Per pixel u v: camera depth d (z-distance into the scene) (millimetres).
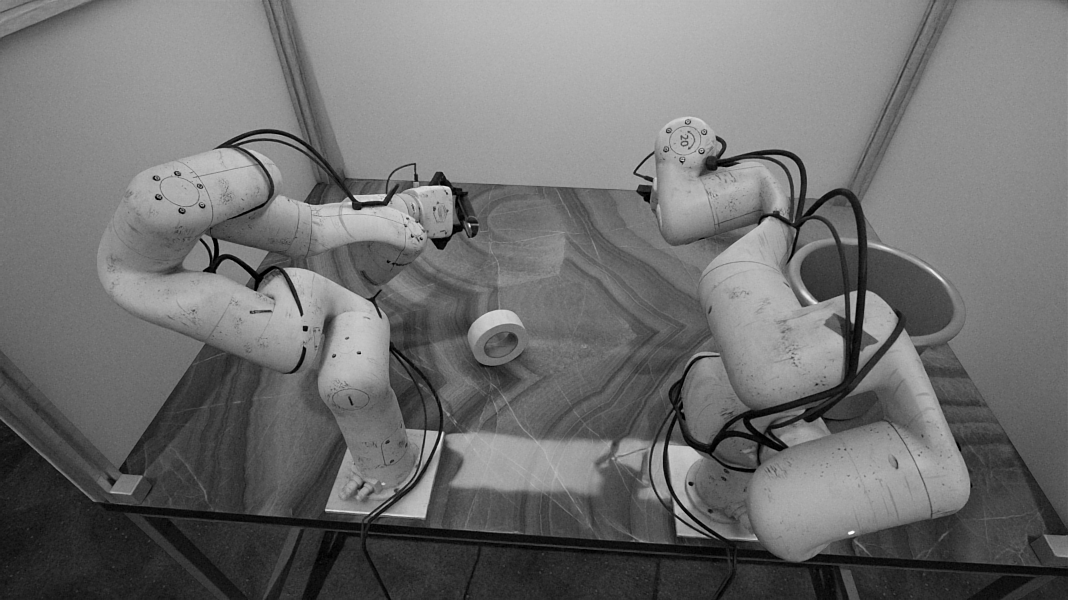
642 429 1052
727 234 1524
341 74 1500
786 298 493
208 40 1155
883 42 1353
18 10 720
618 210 1606
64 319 852
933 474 417
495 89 1502
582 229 1534
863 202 1608
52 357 835
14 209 763
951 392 1124
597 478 975
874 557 878
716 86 1456
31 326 798
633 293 1339
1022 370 1019
